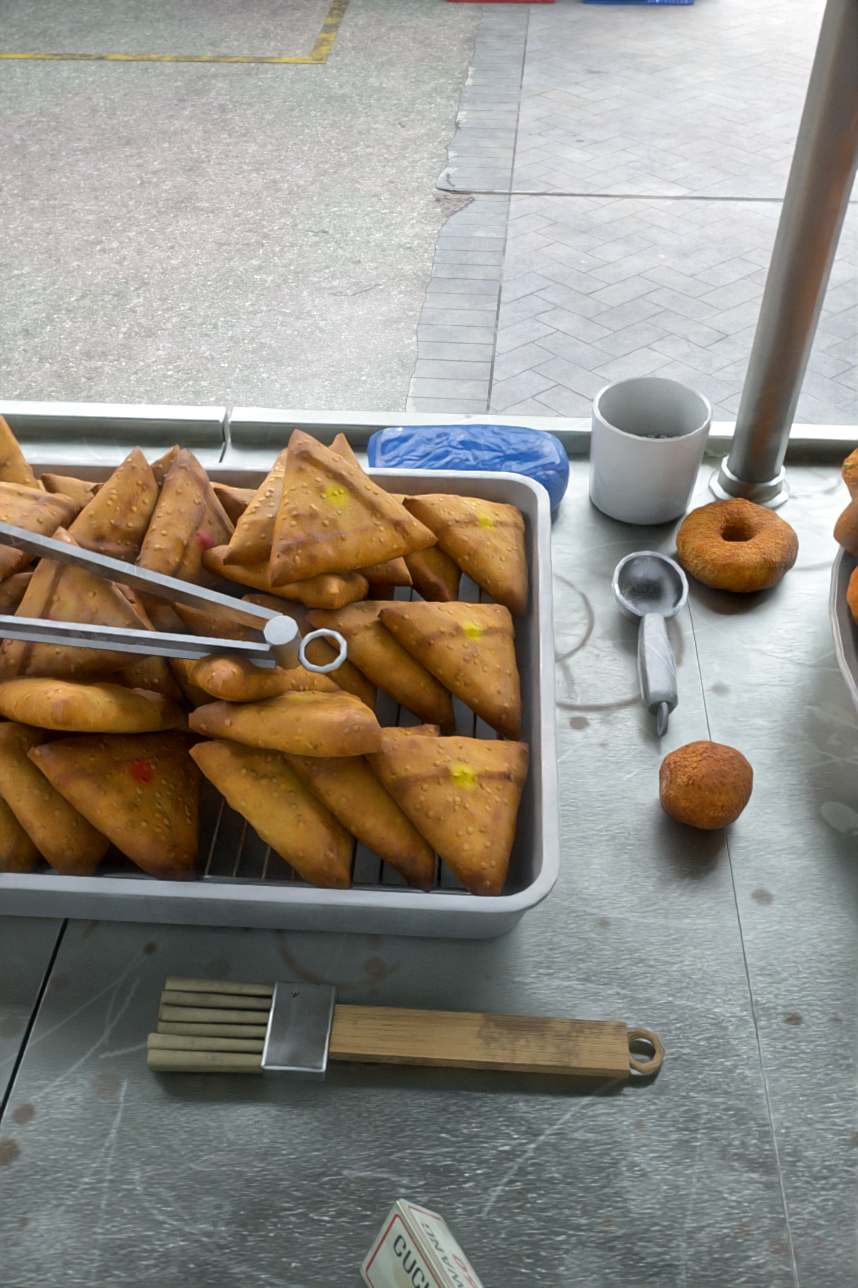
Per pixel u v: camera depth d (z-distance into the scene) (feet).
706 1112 1.431
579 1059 1.457
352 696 1.707
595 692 1.962
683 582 2.071
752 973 1.571
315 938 1.613
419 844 1.577
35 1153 1.396
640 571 2.132
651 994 1.549
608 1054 1.462
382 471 2.187
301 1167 1.383
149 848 1.556
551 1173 1.377
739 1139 1.406
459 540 1.980
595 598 2.140
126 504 1.845
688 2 16.536
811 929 1.621
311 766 1.586
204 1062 1.448
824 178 1.888
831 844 1.728
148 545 1.804
